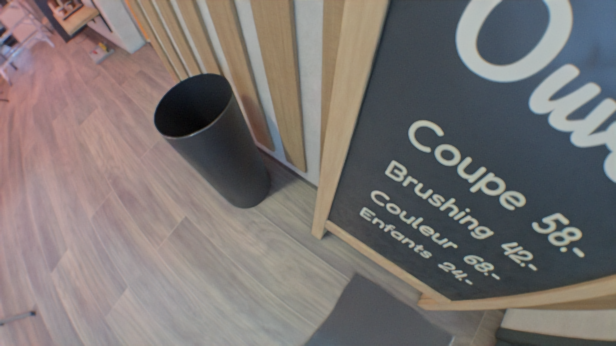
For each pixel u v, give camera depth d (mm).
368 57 201
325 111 439
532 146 158
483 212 251
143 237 779
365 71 215
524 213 207
